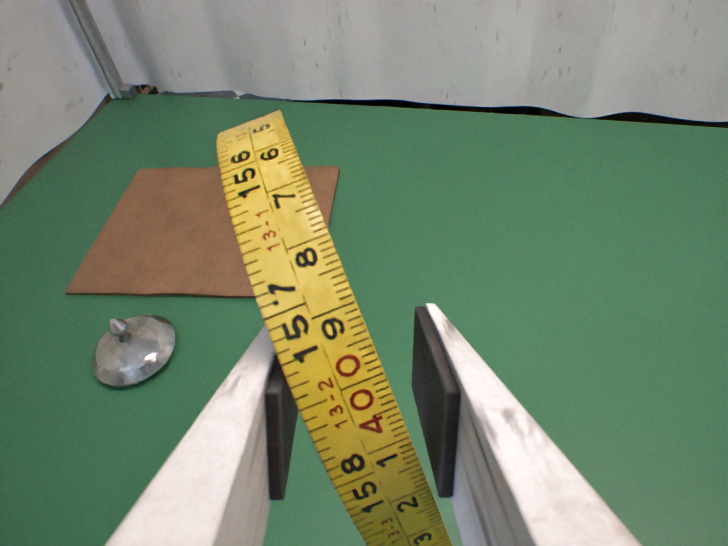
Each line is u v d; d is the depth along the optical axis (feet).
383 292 1.757
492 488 0.174
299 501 1.326
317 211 0.236
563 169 2.102
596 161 2.119
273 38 2.413
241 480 0.169
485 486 0.182
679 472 1.293
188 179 2.235
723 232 1.809
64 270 1.954
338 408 0.223
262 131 0.281
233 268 1.867
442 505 1.291
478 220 1.948
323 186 2.133
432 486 1.324
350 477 0.232
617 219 1.893
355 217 2.014
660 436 1.357
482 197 2.030
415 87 2.466
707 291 1.649
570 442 1.368
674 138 2.178
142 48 2.678
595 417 1.407
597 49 2.096
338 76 2.506
